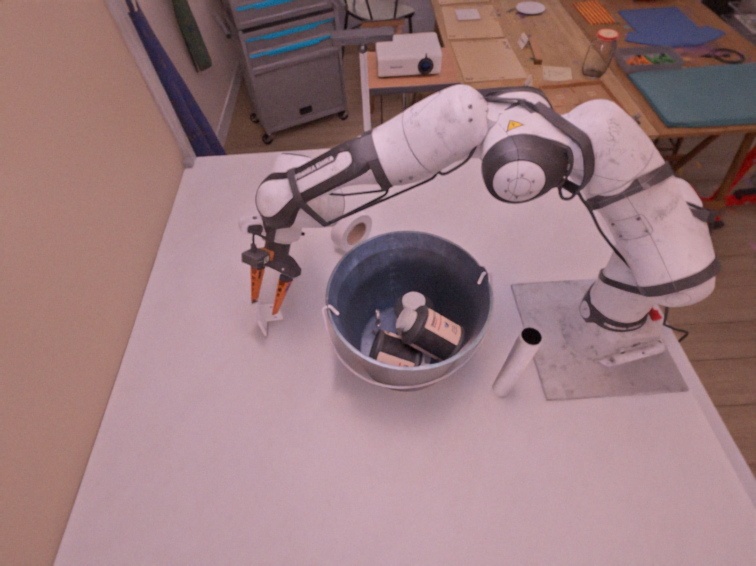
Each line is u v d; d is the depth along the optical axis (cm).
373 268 93.0
